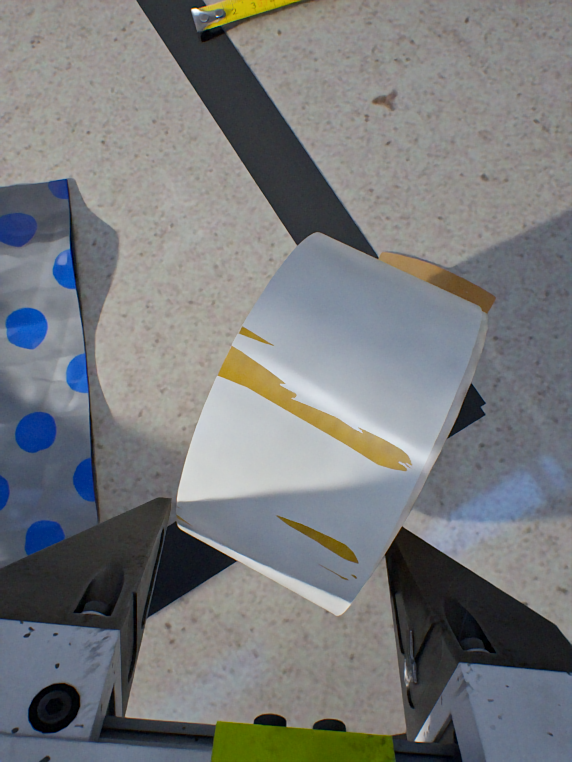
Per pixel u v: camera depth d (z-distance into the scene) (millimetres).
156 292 263
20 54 287
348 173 266
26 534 247
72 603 115
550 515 237
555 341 248
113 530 147
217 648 237
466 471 242
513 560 235
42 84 284
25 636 103
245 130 272
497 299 253
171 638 239
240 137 272
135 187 272
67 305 259
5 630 104
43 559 129
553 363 247
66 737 90
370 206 263
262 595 239
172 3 286
